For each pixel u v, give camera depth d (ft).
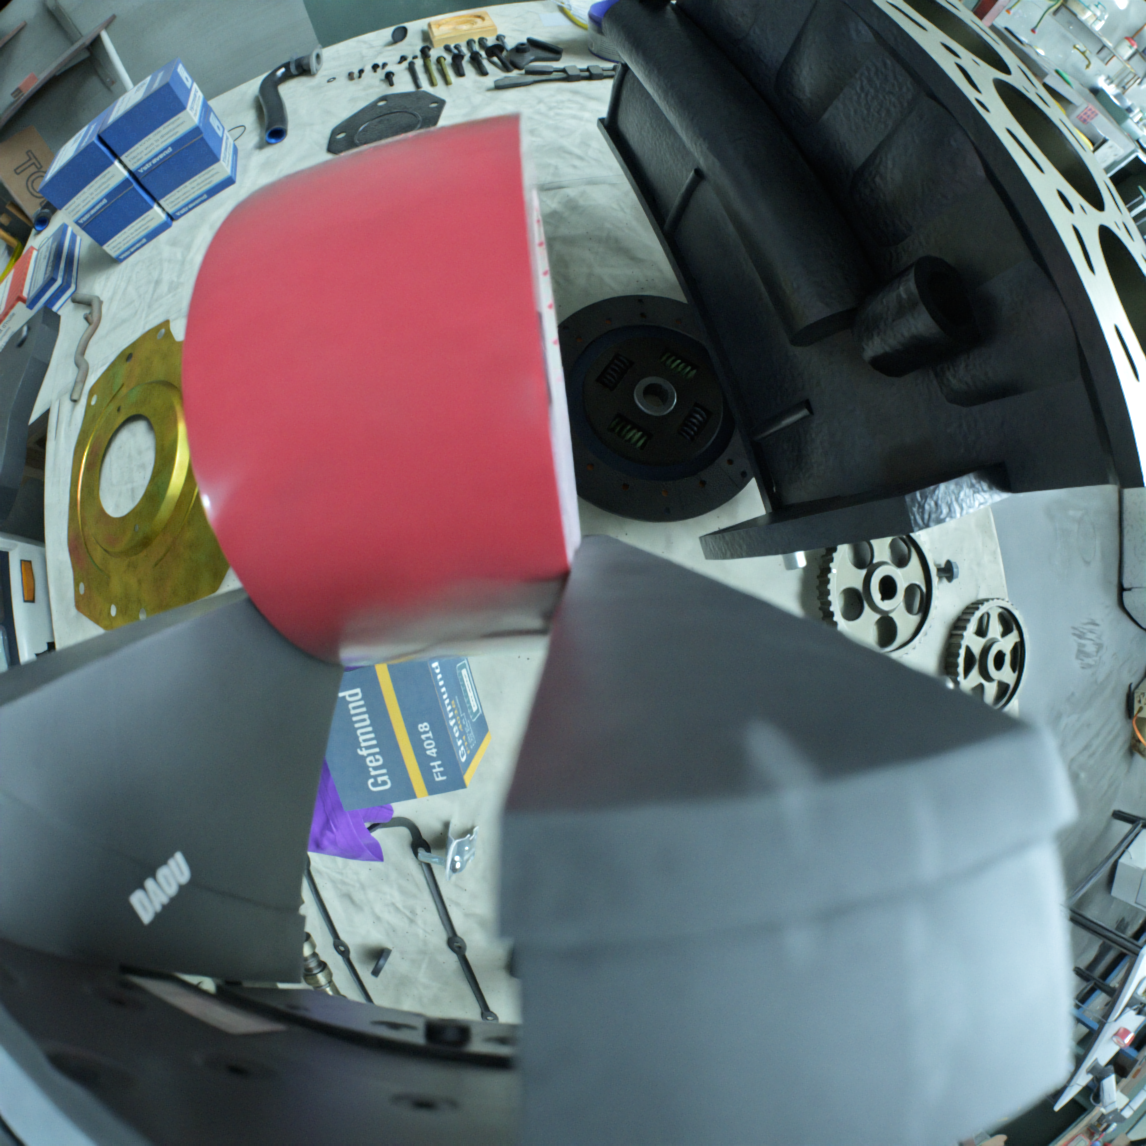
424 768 0.945
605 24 0.654
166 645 0.169
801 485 1.026
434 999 1.300
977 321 0.502
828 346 0.803
